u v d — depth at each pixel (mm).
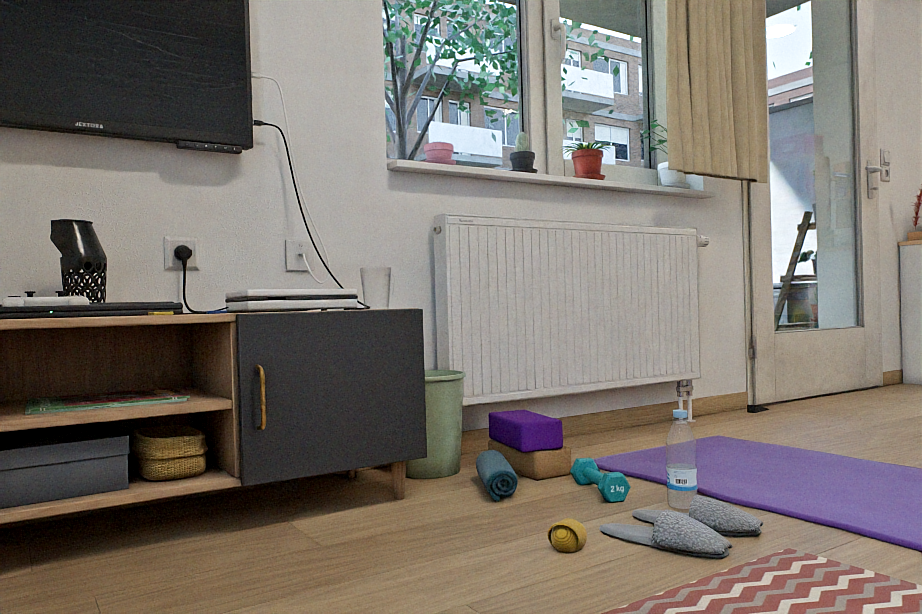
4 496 1243
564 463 1846
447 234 2029
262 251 1839
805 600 1038
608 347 2365
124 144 1664
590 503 1590
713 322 2820
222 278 1783
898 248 3618
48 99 1519
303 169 1901
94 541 1420
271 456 1446
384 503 1638
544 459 1812
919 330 3530
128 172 1668
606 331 2360
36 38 1508
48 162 1579
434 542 1355
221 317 1413
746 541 1310
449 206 2151
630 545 1306
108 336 1620
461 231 2051
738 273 2908
